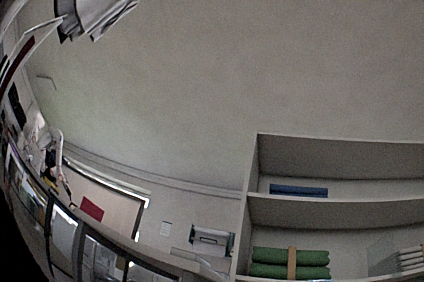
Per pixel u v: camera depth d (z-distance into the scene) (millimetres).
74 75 2570
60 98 2941
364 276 938
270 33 2226
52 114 3336
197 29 2196
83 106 3017
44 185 662
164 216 3557
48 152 2942
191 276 501
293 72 2504
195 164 3734
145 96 2789
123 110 2993
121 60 2420
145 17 2081
